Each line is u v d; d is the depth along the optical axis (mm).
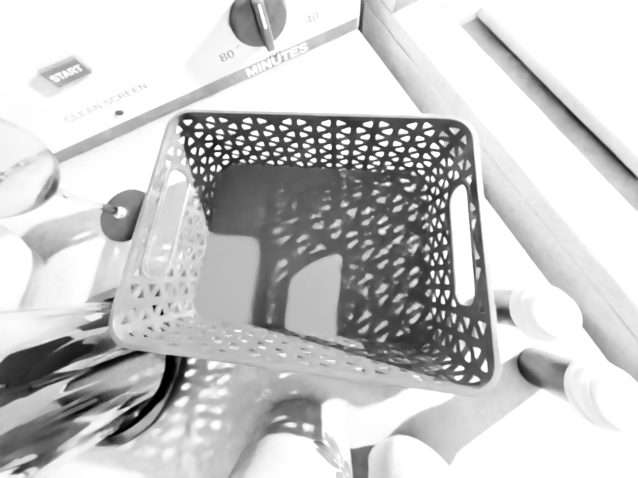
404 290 290
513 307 220
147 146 387
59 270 341
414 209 316
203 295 308
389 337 277
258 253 317
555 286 359
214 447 268
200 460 265
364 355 223
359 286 295
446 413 259
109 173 379
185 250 286
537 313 203
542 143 333
